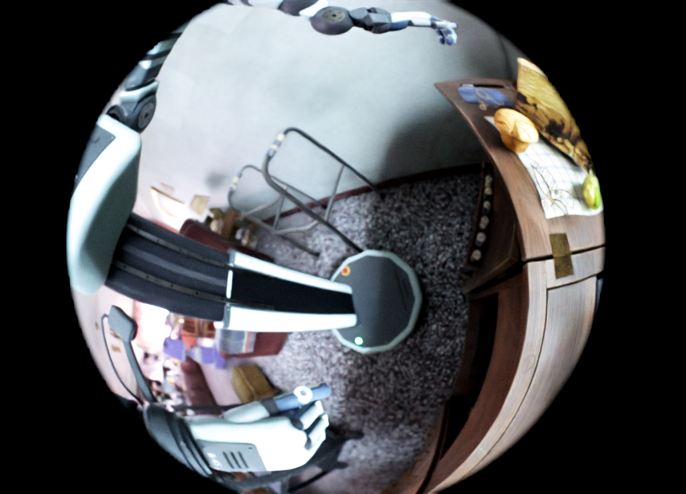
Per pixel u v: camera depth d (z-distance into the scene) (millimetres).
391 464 304
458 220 799
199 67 260
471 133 556
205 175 1240
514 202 124
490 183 388
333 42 300
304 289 538
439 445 144
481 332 484
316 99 608
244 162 1095
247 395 841
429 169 930
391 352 777
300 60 390
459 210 809
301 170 1170
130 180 94
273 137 865
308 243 1519
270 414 65
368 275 786
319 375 964
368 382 764
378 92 528
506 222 178
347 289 769
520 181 118
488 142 159
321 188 1368
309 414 76
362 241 1172
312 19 66
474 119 181
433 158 832
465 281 680
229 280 334
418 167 942
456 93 217
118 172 55
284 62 392
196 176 1244
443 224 854
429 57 273
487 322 445
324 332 1087
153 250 193
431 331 699
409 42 234
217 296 289
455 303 676
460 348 564
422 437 377
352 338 710
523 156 111
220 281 314
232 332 819
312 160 1057
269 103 620
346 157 993
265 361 1338
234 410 55
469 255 415
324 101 617
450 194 871
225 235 1699
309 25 206
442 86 251
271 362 1284
